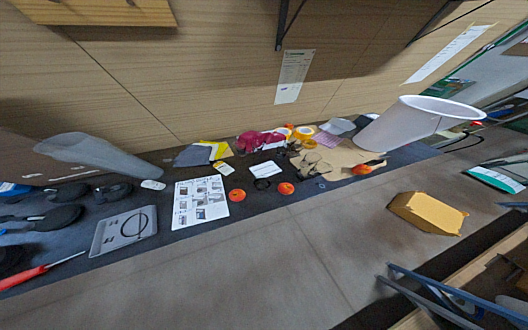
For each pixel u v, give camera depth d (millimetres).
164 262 885
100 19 221
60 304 746
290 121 718
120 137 478
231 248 945
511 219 1108
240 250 937
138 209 381
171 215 385
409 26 410
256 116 594
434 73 700
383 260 902
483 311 608
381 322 710
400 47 475
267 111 585
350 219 1098
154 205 396
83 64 274
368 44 426
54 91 301
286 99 548
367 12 340
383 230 1039
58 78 283
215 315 722
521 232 864
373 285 813
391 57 506
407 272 770
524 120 2005
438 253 933
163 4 226
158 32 263
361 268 871
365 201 1215
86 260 308
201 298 768
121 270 854
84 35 240
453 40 519
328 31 355
